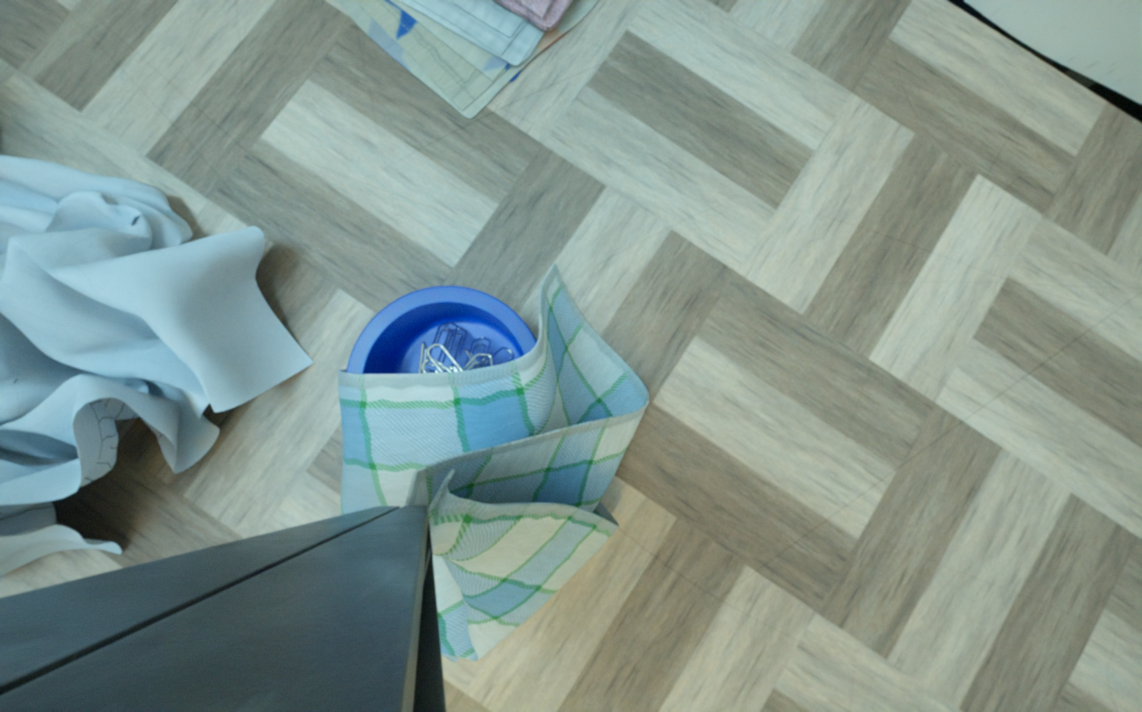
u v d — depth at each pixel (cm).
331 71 23.1
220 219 22.1
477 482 15.1
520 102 23.3
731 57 24.0
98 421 16.4
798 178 23.4
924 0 24.7
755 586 21.3
